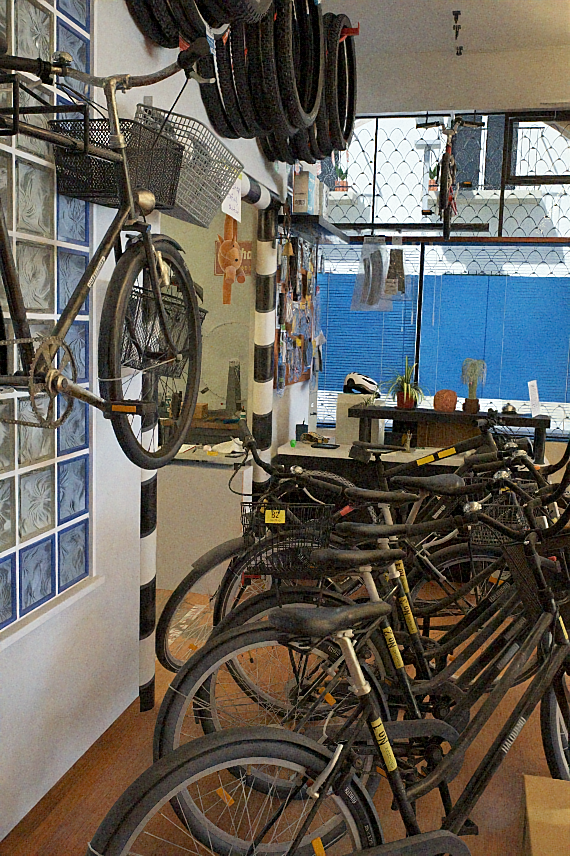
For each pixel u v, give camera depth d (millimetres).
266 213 4460
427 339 6146
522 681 3252
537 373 5982
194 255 6412
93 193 2429
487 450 4071
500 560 2884
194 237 6395
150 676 3062
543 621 1972
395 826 2398
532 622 2215
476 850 2297
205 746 1593
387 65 5899
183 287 2382
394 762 1773
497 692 1903
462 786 2621
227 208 3591
